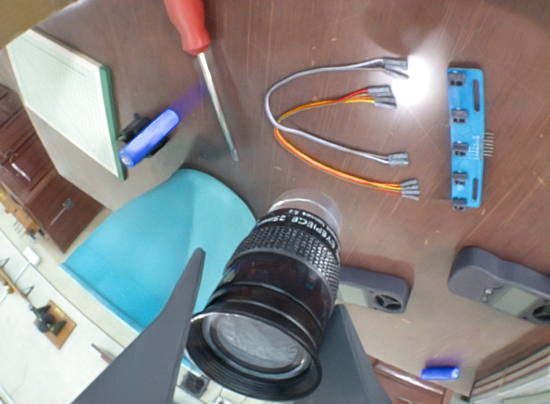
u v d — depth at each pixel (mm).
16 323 2283
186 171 347
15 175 2213
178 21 185
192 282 80
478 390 381
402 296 300
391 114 190
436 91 163
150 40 239
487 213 200
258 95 233
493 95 144
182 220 293
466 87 145
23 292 2458
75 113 392
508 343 293
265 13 179
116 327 2423
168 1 175
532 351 279
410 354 437
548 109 127
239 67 221
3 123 2570
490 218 202
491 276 212
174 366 59
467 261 223
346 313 104
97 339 2344
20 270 2571
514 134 151
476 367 372
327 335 104
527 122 141
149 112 316
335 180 259
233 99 248
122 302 237
